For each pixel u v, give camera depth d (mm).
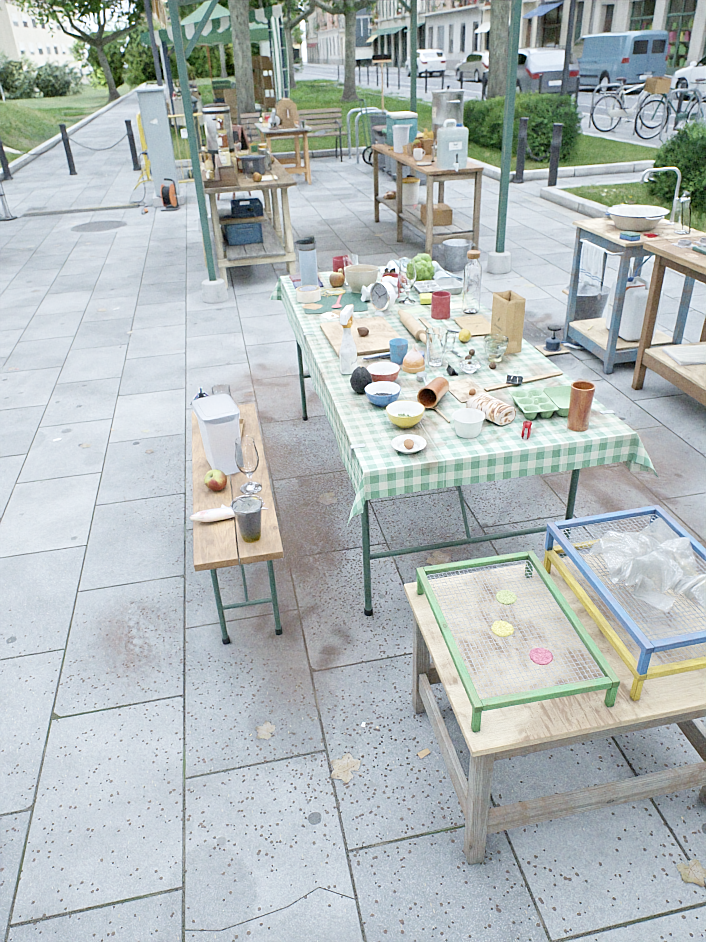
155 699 2162
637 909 1581
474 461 1935
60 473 3381
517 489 3084
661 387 3908
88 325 5270
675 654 1621
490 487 3107
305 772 1920
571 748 1947
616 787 1655
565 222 7519
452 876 1662
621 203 7499
